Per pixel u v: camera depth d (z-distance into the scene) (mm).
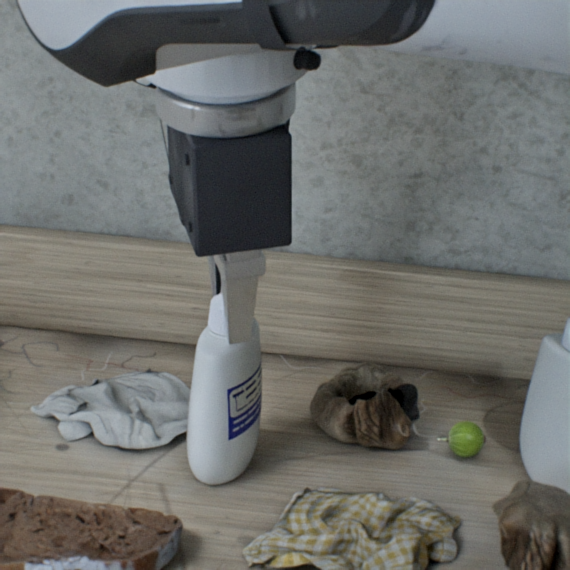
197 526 805
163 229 977
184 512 817
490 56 429
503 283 948
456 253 961
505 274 959
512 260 959
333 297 965
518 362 971
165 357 976
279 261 958
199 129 718
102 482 838
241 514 818
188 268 967
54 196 975
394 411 877
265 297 970
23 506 789
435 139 929
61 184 971
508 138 923
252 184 732
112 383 928
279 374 964
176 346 990
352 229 962
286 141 724
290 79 709
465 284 950
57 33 565
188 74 695
